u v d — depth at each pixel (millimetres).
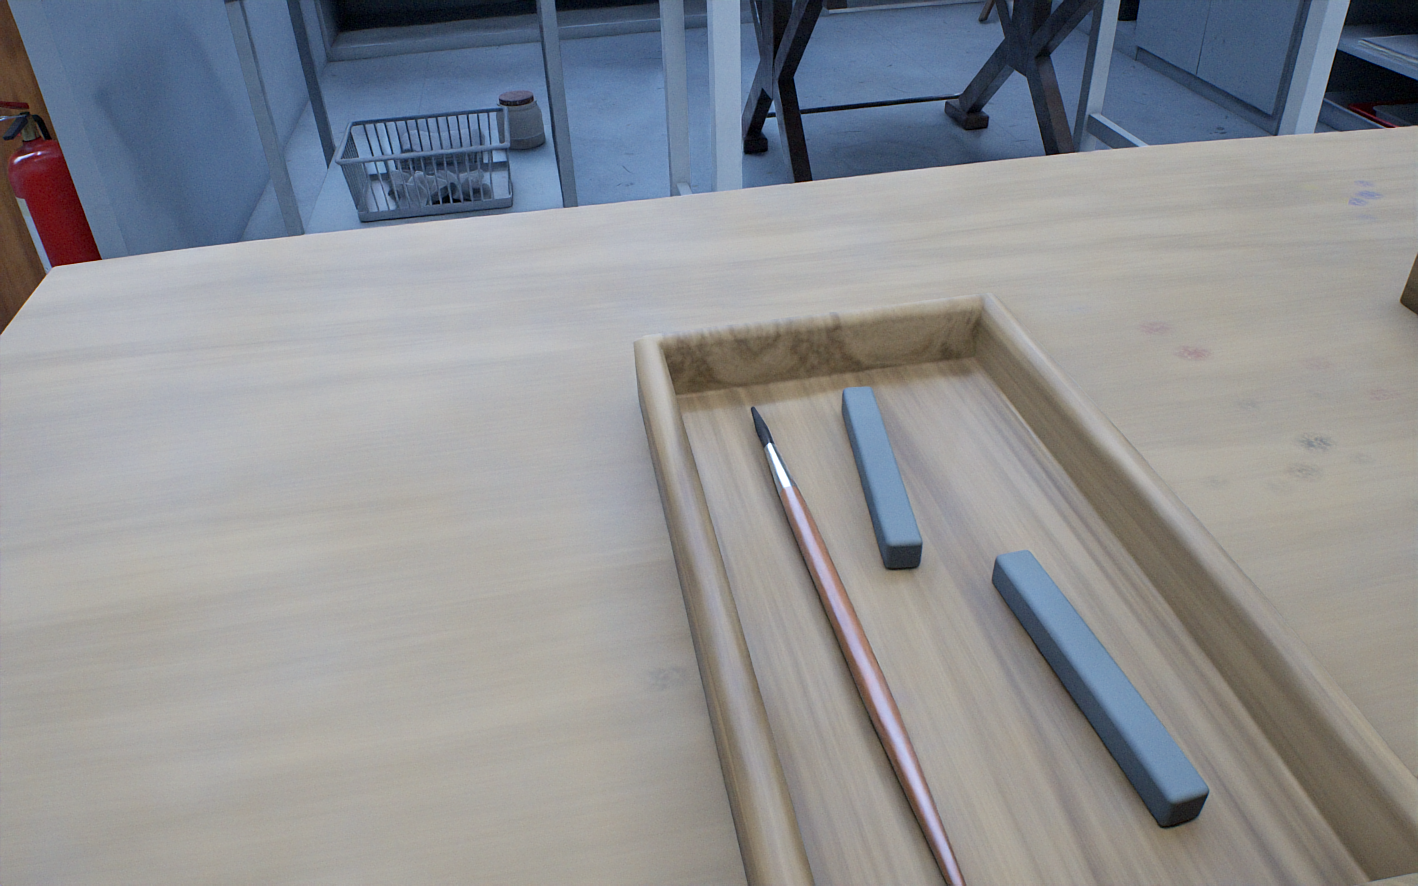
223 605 358
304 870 272
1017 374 419
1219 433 415
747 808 246
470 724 310
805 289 537
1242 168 649
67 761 303
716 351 435
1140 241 565
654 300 534
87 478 425
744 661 282
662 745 301
